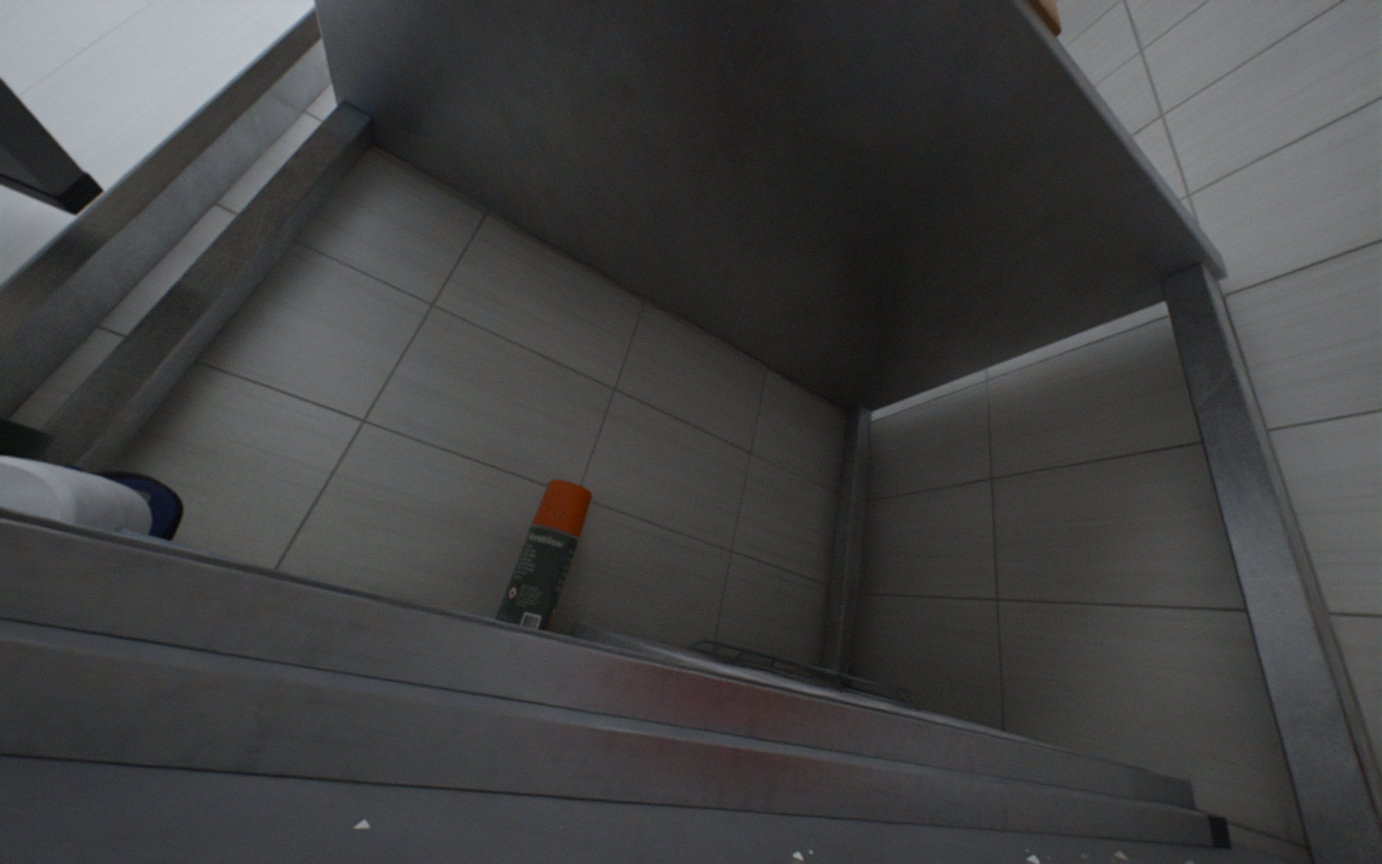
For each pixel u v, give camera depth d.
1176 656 0.503
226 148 0.556
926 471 0.884
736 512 0.844
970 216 0.573
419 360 0.645
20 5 0.484
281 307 0.581
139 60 0.523
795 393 1.003
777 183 0.592
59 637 0.100
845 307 0.762
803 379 0.981
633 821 0.131
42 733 0.091
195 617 0.117
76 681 0.095
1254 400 0.497
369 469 0.583
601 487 0.729
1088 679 0.560
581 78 0.530
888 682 0.785
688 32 0.466
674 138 0.569
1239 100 0.662
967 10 0.404
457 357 0.672
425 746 0.121
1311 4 0.630
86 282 0.463
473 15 0.497
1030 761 0.280
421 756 0.120
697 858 0.118
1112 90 0.851
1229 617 0.481
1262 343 0.541
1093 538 0.610
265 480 0.530
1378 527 0.424
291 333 0.579
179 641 0.114
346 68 0.585
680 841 0.126
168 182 0.503
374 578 0.556
